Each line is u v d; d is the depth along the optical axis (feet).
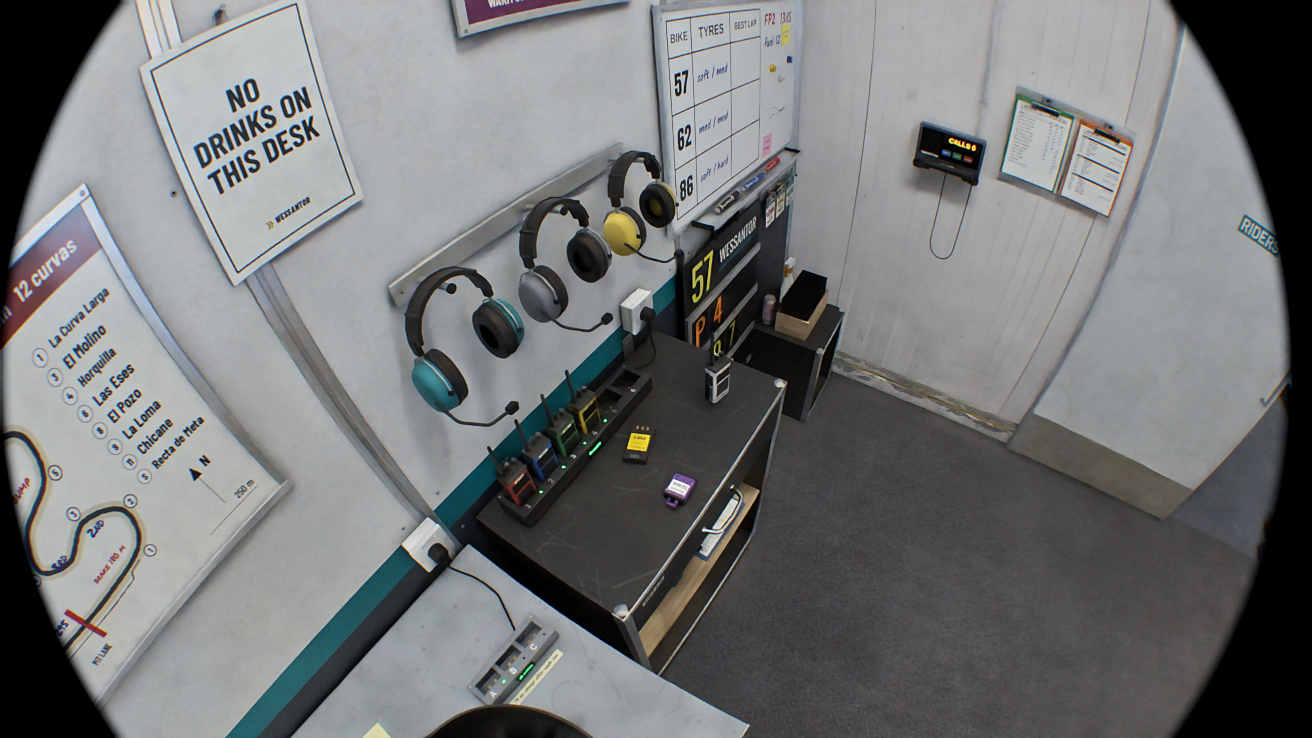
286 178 1.490
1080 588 4.820
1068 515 5.674
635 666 2.694
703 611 5.313
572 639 2.840
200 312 1.378
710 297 5.064
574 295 3.447
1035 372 5.865
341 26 1.381
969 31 3.770
